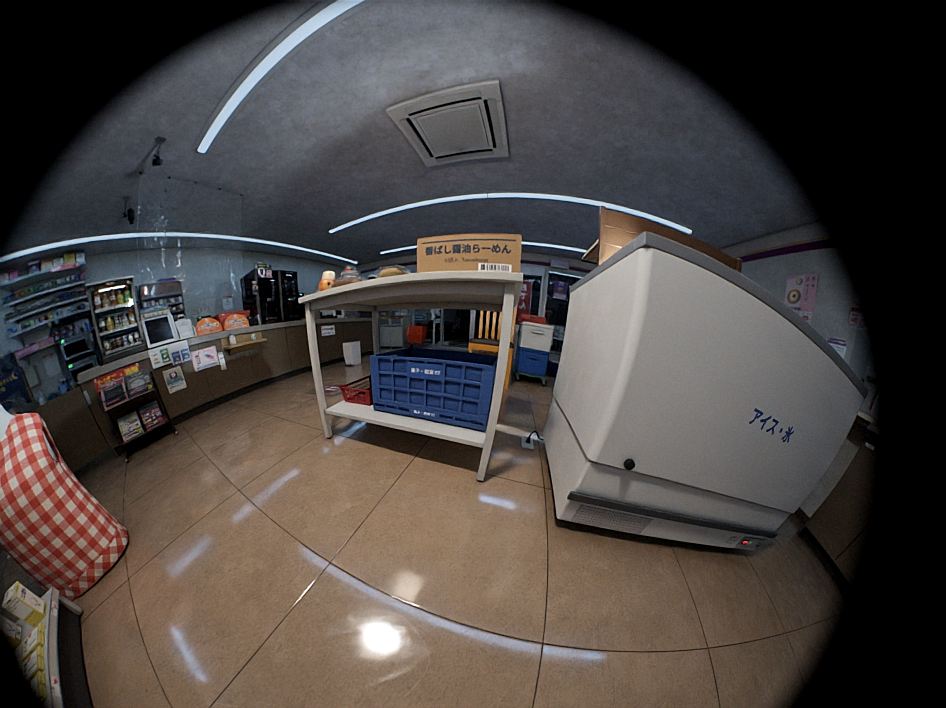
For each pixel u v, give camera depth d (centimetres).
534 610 37.5
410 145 87.2
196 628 23.7
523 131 54.5
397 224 261.8
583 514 51.7
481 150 85.4
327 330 293.0
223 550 45.9
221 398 174.1
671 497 35.4
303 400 168.2
